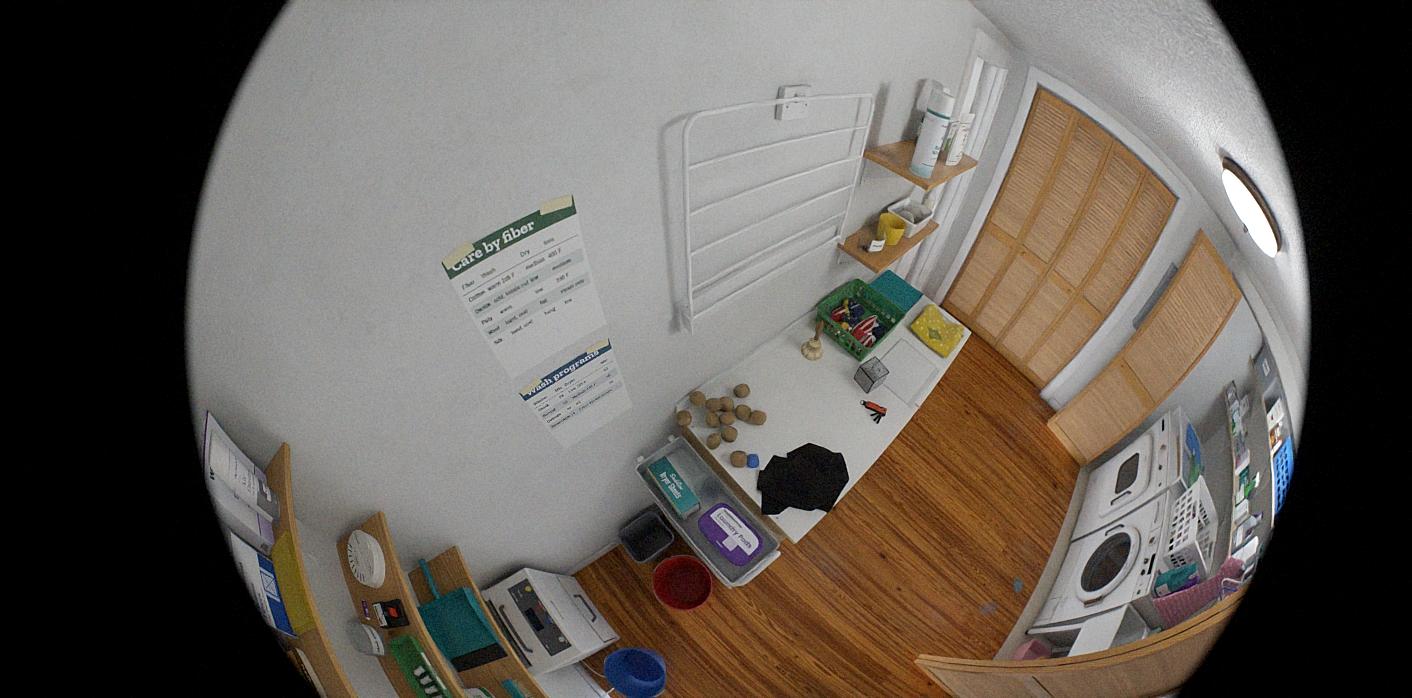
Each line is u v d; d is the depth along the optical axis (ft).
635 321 2.400
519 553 3.096
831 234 3.472
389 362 1.149
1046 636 3.352
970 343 8.562
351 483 1.066
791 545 5.349
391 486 1.386
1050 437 6.712
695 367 3.350
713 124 1.813
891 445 6.646
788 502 3.072
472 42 0.718
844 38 1.919
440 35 0.591
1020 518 5.447
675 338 2.849
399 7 0.344
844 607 4.615
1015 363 7.999
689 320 2.572
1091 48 1.277
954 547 5.216
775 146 2.253
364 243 0.811
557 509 3.133
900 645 4.048
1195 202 2.131
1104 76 1.775
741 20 1.422
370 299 0.941
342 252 0.724
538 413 2.201
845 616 4.504
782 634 4.305
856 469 3.361
